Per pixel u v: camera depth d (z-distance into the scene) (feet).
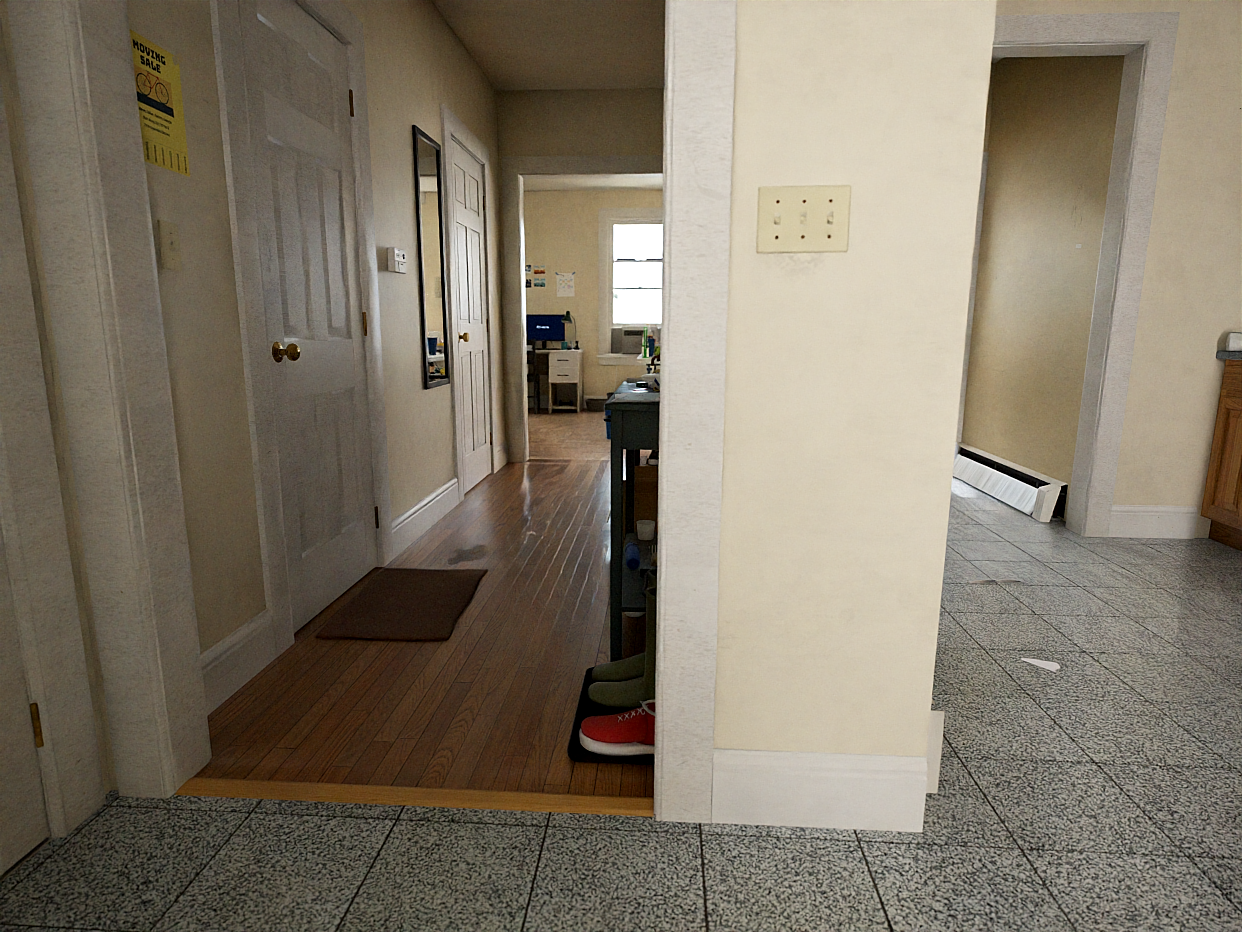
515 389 18.035
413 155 11.451
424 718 6.357
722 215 4.266
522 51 14.409
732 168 4.275
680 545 4.663
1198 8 10.523
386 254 10.420
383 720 6.322
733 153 4.259
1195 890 4.444
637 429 6.933
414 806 5.191
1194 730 6.217
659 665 4.832
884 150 4.204
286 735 6.084
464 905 4.305
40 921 4.177
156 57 5.697
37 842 4.729
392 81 10.538
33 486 4.578
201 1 6.236
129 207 4.769
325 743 5.970
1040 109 14.083
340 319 9.040
